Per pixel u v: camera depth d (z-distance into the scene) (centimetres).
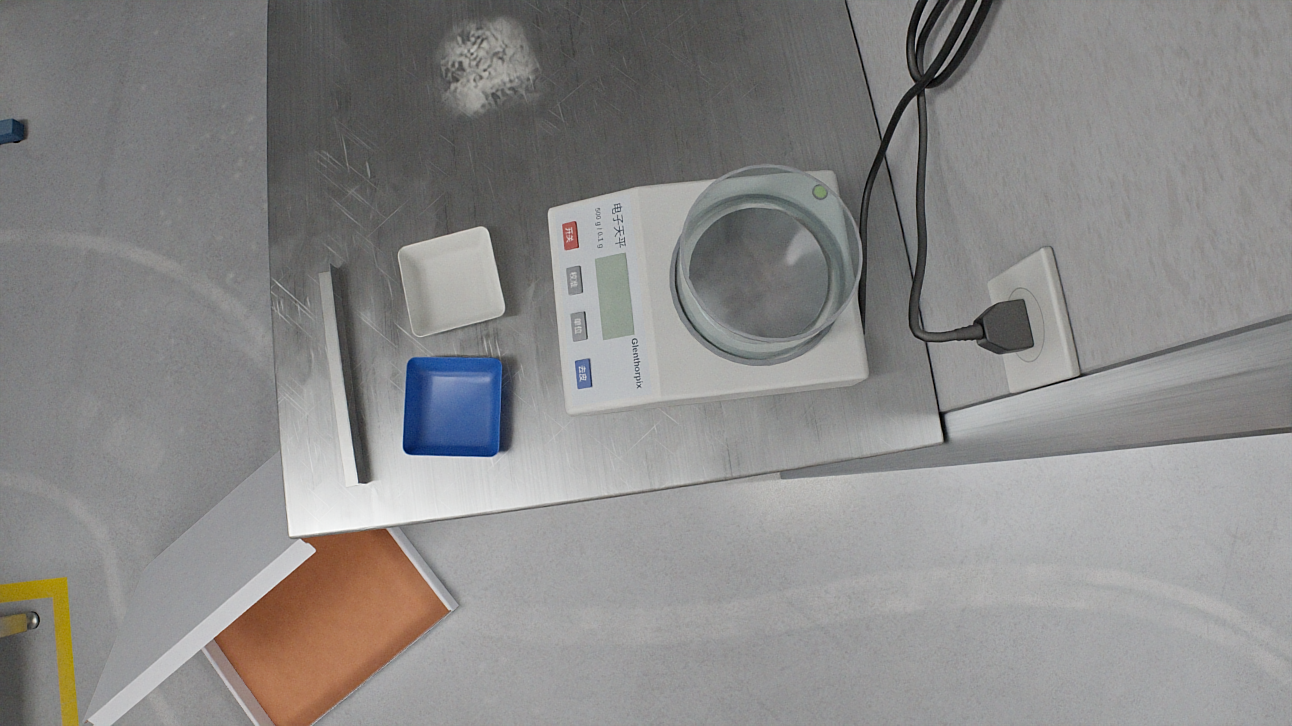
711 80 71.5
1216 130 30.2
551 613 145.9
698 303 54.7
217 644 143.8
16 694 141.8
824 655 144.9
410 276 67.2
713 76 71.6
